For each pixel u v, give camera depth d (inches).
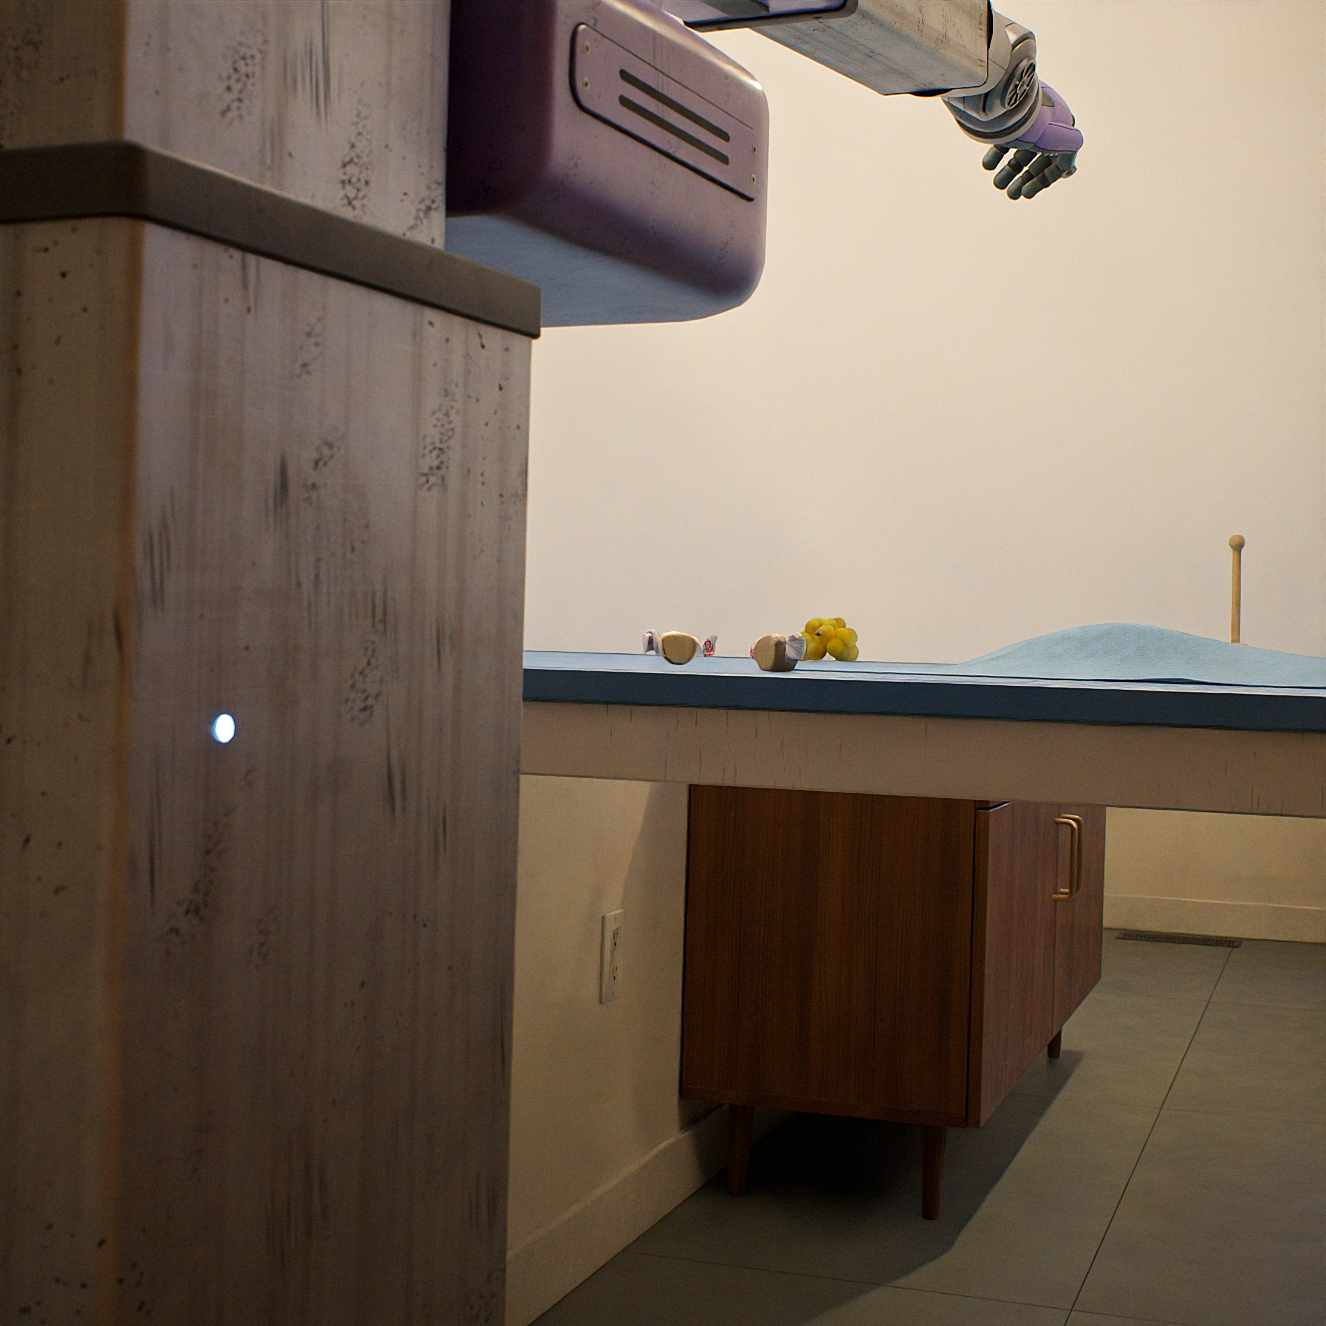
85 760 17.03
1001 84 55.37
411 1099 21.34
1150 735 41.92
